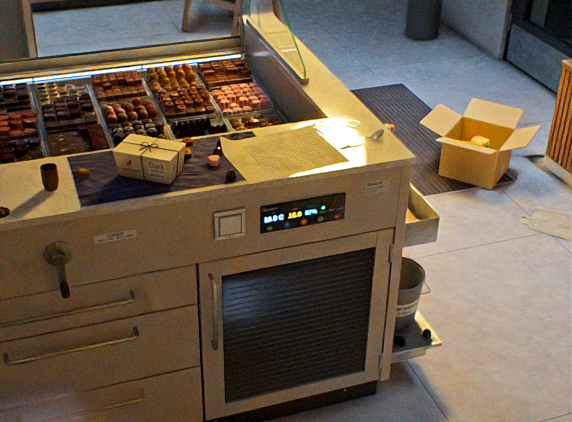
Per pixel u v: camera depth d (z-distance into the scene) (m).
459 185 3.827
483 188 3.808
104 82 2.789
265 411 2.576
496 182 3.838
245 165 2.135
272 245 2.201
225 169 2.118
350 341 2.488
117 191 2.020
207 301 2.223
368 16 5.728
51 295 2.056
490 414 2.635
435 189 3.794
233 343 2.339
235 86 2.814
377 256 2.340
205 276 2.180
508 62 5.068
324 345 2.451
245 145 2.226
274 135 2.278
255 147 2.218
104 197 1.996
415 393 2.708
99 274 2.071
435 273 3.257
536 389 2.731
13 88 2.695
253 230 2.156
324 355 2.469
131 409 2.326
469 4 5.302
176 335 2.247
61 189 2.026
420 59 5.092
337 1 5.985
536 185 3.837
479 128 3.967
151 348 2.241
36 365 2.146
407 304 2.660
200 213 2.078
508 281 3.220
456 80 4.832
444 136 3.818
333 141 2.256
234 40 3.069
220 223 2.094
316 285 2.330
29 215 1.927
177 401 2.368
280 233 2.189
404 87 4.738
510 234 3.494
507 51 5.045
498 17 5.023
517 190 3.797
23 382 2.160
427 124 3.844
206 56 2.974
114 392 2.276
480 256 3.357
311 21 5.629
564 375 2.788
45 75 2.819
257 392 2.462
